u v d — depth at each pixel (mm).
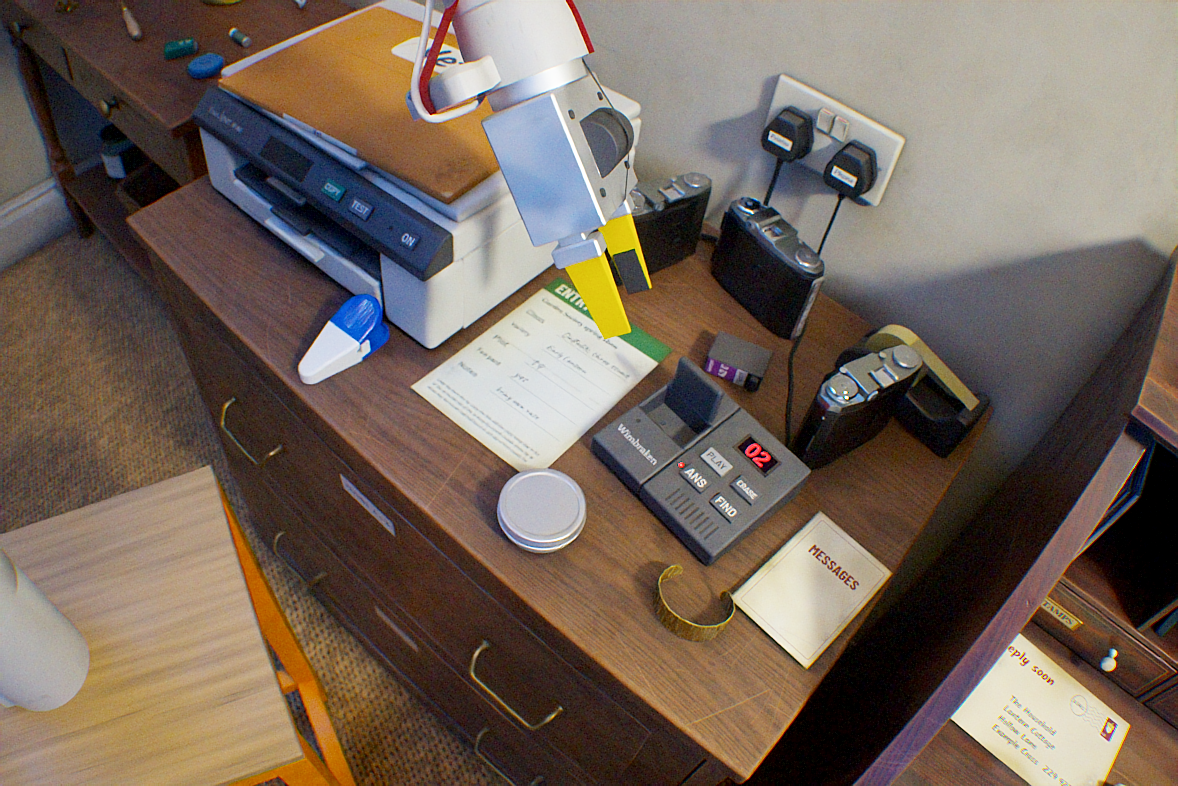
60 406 1562
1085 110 598
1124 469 460
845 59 735
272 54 818
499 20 451
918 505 723
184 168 1022
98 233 1916
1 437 1489
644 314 842
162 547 691
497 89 472
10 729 555
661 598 614
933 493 734
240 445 935
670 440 706
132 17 1077
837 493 723
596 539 669
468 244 718
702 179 838
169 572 677
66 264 1833
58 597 641
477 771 1222
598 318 521
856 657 1072
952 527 978
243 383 893
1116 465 462
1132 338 602
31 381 1592
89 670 604
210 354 933
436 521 664
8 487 1418
